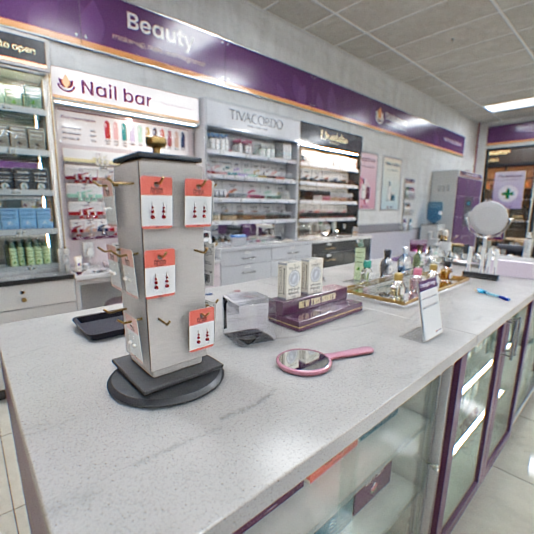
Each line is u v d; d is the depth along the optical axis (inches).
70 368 26.70
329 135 161.71
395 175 224.37
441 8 133.60
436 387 37.61
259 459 17.17
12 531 49.66
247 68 135.26
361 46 167.17
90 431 19.14
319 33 155.14
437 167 266.00
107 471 16.20
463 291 52.83
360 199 201.47
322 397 22.97
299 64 154.31
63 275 87.33
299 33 151.56
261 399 22.70
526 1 126.59
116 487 15.26
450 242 94.60
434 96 240.00
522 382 72.43
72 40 94.92
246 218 138.27
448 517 44.90
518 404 73.45
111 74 103.69
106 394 23.04
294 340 32.99
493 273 61.28
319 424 20.04
